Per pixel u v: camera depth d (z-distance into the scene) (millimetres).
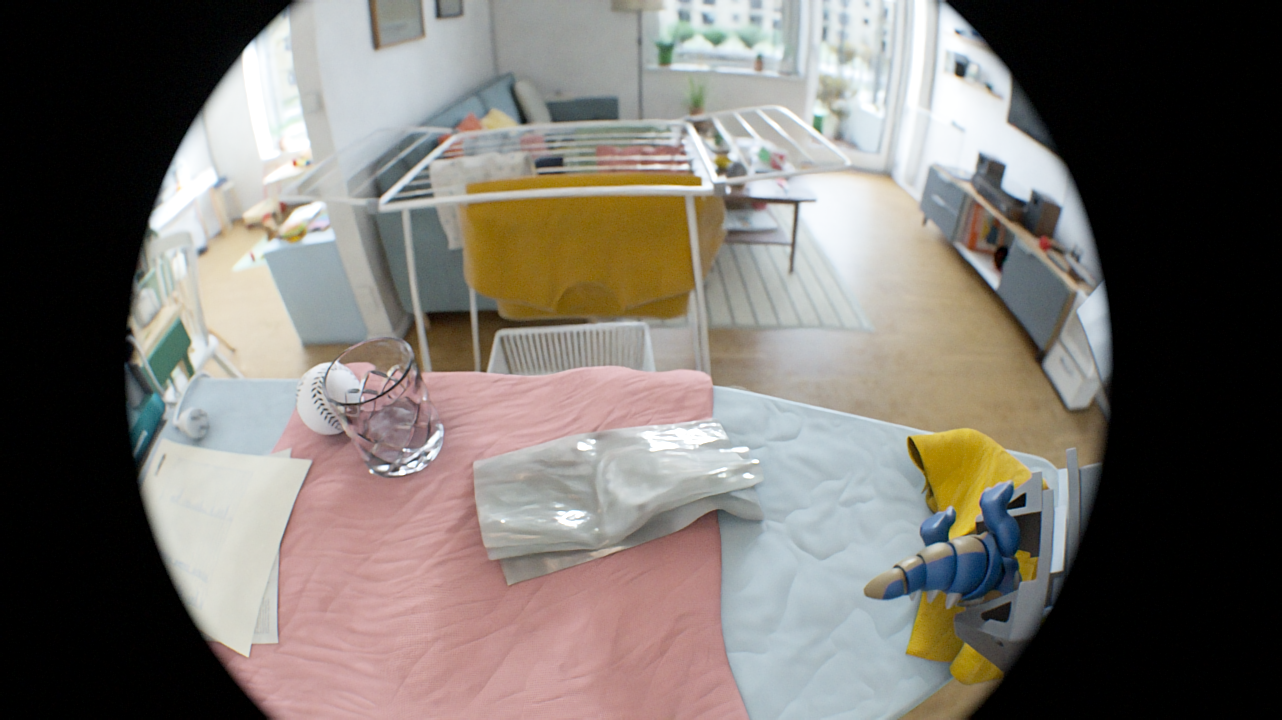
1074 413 1480
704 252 948
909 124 3130
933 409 1575
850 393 1658
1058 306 1515
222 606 266
